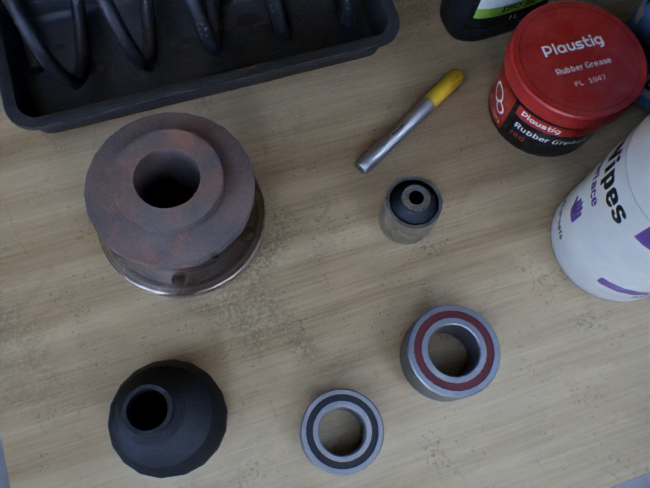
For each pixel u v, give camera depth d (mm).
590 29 543
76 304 526
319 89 606
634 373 536
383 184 578
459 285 551
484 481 501
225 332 526
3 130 572
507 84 552
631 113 618
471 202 577
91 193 473
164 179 519
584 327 546
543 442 513
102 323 522
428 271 554
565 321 547
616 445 516
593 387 530
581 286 552
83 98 584
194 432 445
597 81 526
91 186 475
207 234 467
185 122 496
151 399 505
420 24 637
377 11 606
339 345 528
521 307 548
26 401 499
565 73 527
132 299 530
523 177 589
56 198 555
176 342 521
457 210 574
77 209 553
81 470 486
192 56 605
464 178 585
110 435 473
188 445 443
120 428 431
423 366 491
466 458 505
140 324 524
